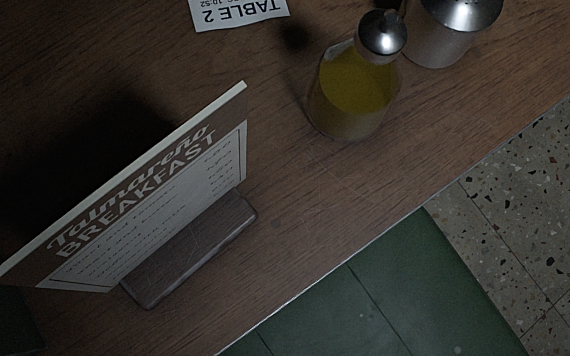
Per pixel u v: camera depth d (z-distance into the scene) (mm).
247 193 443
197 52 458
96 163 416
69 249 243
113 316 394
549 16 566
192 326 408
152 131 433
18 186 396
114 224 266
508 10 554
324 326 711
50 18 431
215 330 412
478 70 528
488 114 520
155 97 440
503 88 531
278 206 447
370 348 722
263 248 436
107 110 427
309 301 714
